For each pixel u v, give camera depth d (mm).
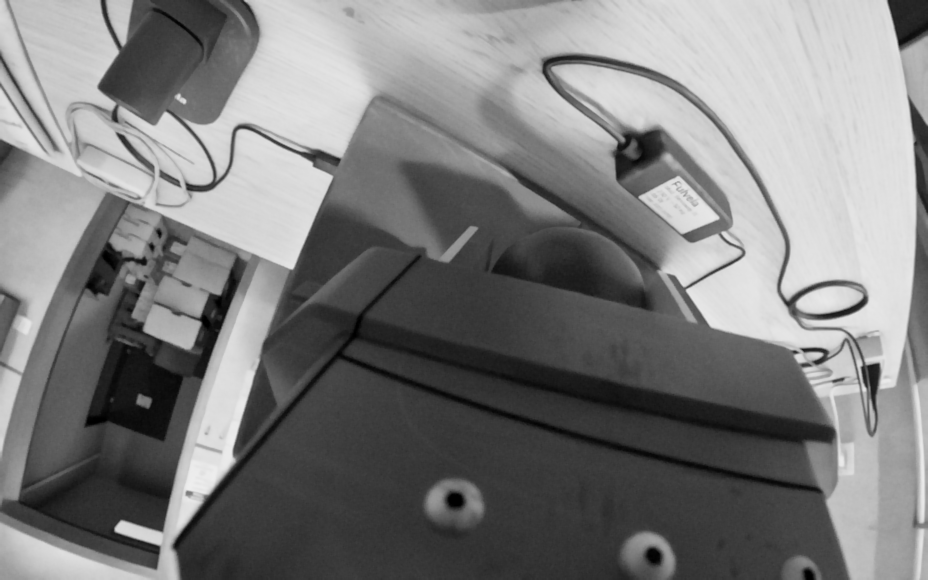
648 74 180
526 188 285
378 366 50
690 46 161
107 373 4122
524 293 66
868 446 596
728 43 151
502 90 221
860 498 561
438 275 68
